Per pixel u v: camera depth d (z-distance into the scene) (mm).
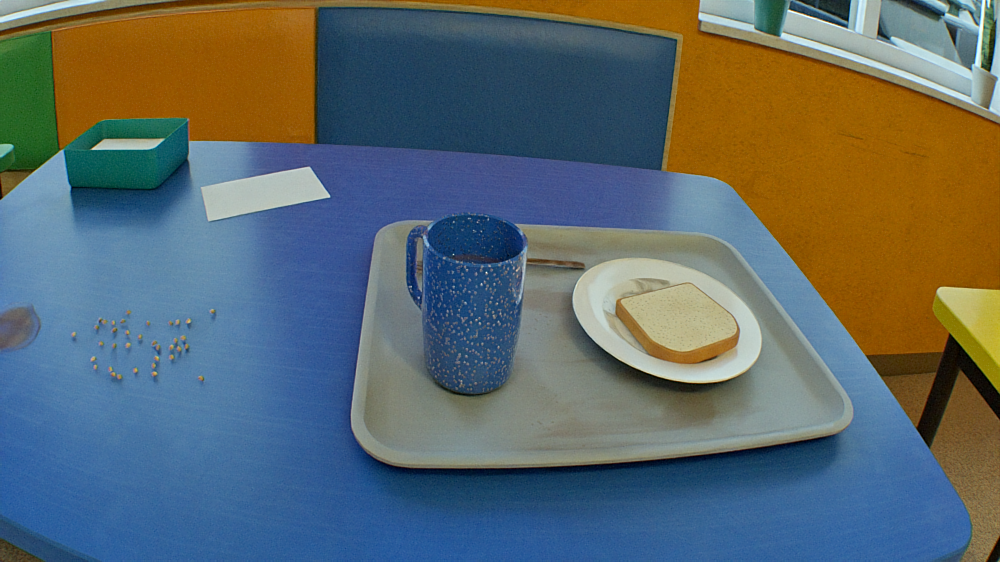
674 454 407
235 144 883
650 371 481
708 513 383
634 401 475
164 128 811
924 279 1785
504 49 1391
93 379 407
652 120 1470
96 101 1343
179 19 1310
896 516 369
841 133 1581
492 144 1469
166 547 303
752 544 359
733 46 1484
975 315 652
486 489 391
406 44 1373
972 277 1805
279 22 1333
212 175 775
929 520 361
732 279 662
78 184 701
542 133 1469
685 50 1485
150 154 698
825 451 435
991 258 1784
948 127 1585
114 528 300
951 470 1476
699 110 1542
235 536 324
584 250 686
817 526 369
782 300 640
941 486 390
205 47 1329
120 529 301
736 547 357
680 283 616
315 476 379
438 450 411
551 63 1408
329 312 540
